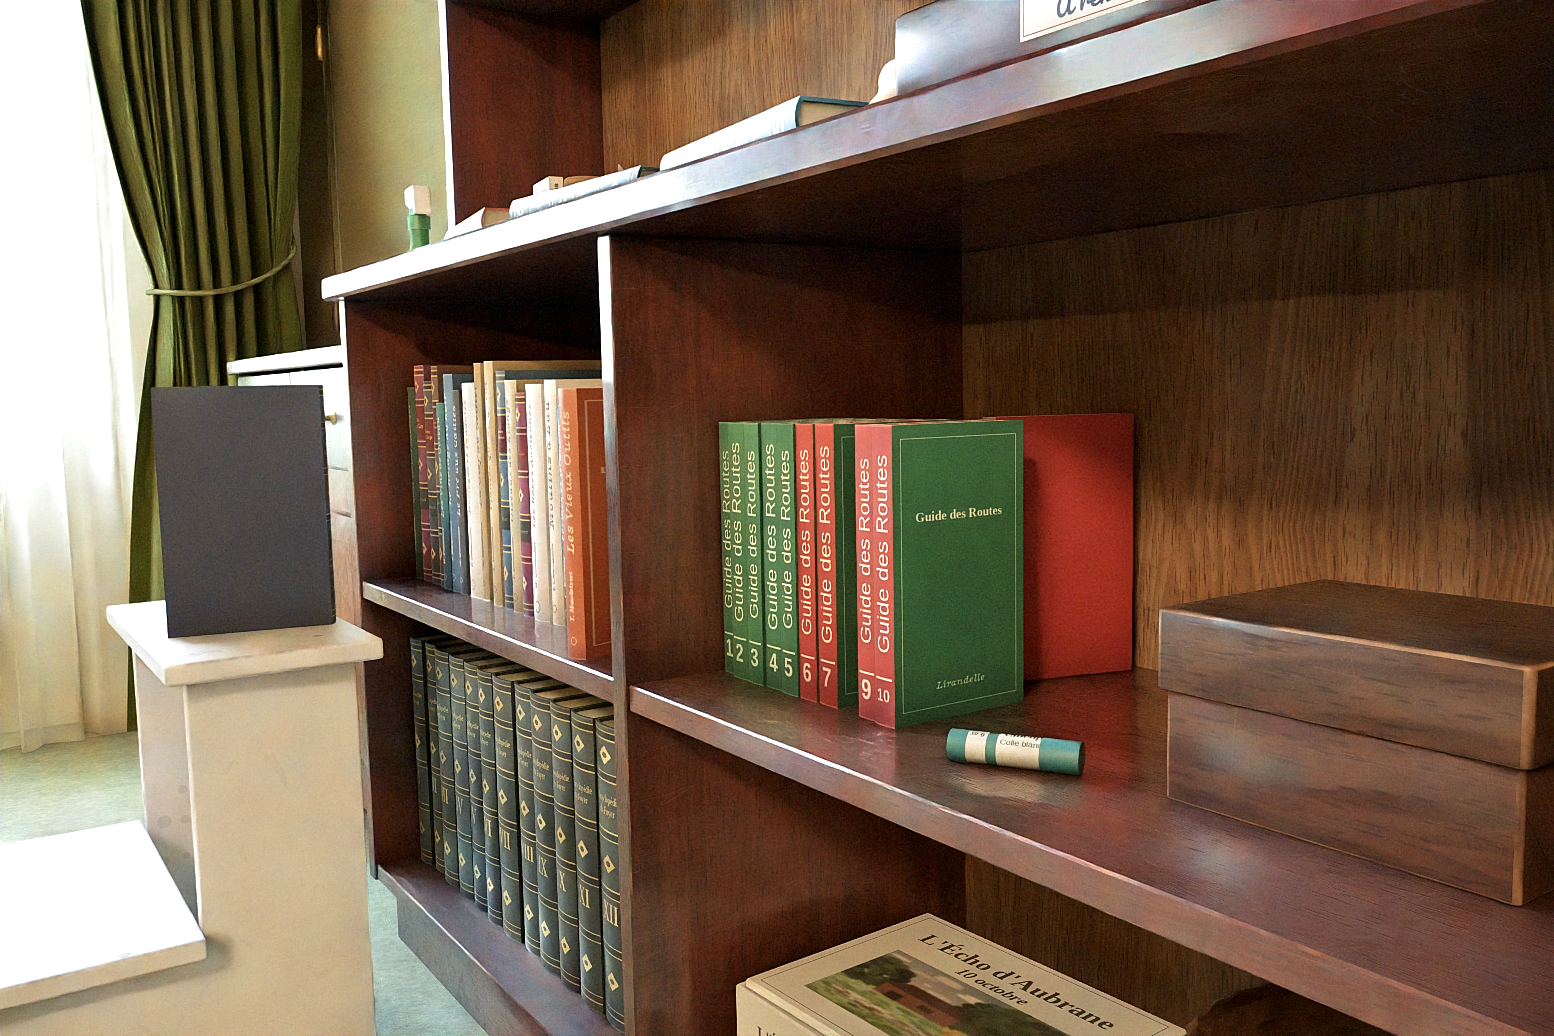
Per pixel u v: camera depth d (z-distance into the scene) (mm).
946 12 663
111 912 1187
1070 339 1090
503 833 1429
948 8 662
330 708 1196
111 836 1396
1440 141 674
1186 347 992
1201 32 509
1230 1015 774
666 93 1625
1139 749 814
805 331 1097
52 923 1165
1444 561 835
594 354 1796
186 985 1141
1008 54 629
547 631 1263
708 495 1053
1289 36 478
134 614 1357
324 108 2947
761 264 1066
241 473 1227
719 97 1522
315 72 2930
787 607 973
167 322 2636
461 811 1545
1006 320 1152
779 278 1078
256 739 1160
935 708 895
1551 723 556
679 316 1026
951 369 1194
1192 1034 739
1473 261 806
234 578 1232
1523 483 790
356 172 2839
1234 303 953
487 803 1462
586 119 1764
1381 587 758
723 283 1047
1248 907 567
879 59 1272
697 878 1074
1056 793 730
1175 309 998
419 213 1763
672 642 1044
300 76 2763
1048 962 1167
